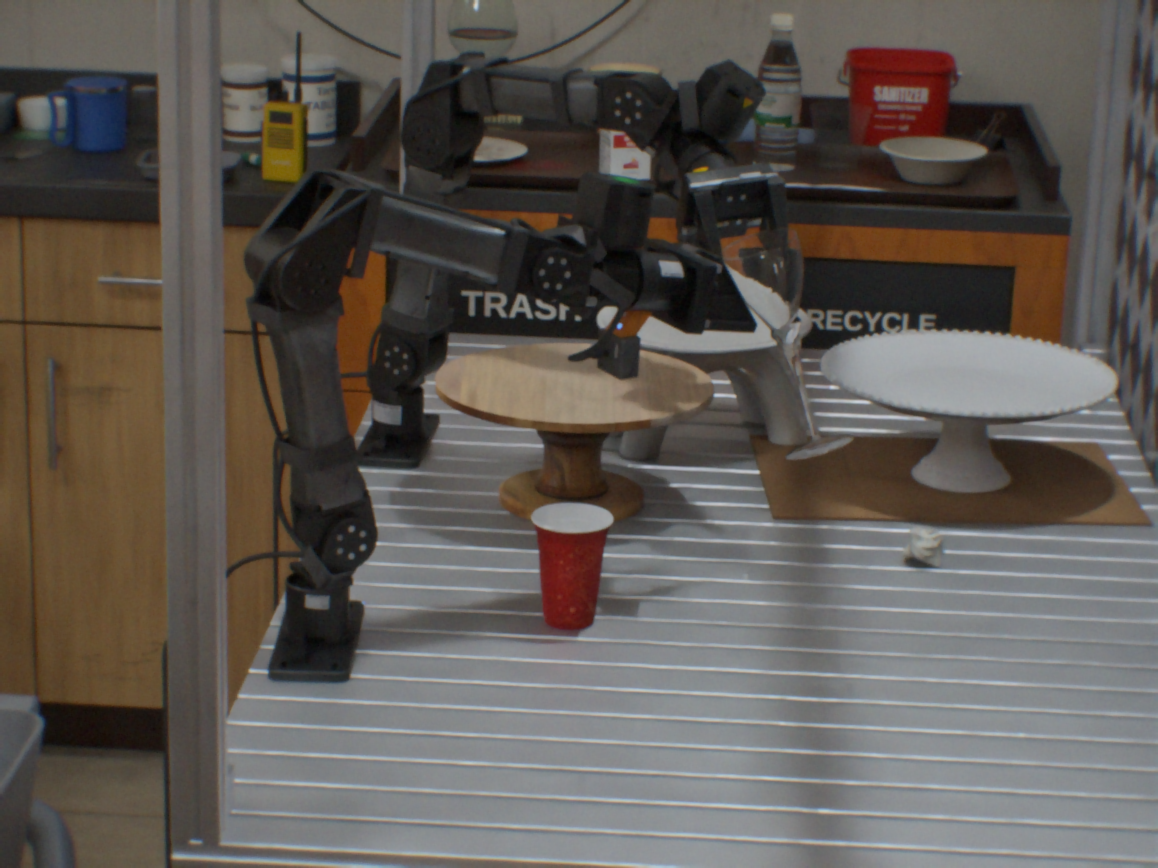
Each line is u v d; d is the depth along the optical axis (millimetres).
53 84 4318
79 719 4272
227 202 3915
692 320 2712
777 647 2686
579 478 3036
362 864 2244
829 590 2839
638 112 2974
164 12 2040
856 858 2254
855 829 2305
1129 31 3519
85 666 4168
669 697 2560
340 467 2584
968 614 2790
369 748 2432
